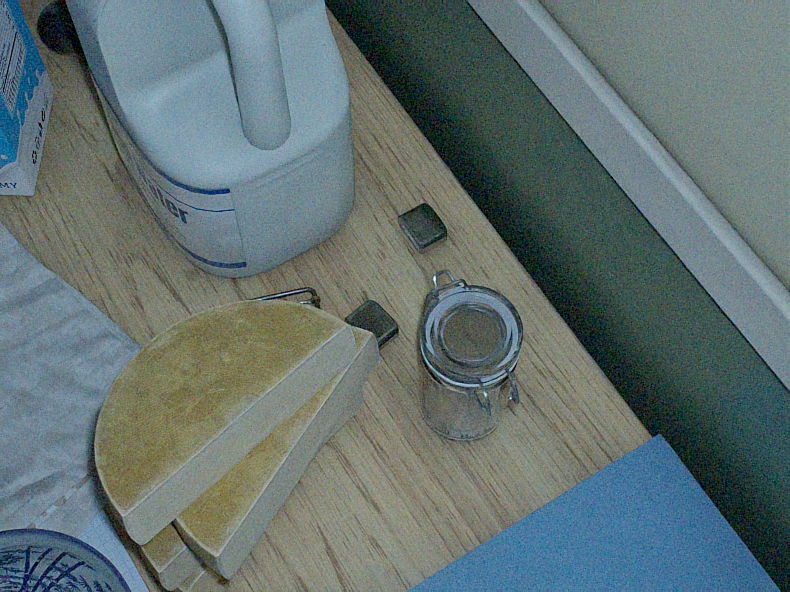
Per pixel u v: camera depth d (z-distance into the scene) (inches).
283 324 22.68
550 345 27.14
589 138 22.71
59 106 30.08
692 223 20.82
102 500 25.36
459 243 28.35
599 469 25.81
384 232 28.47
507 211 29.24
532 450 25.99
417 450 25.98
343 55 30.87
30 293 27.41
